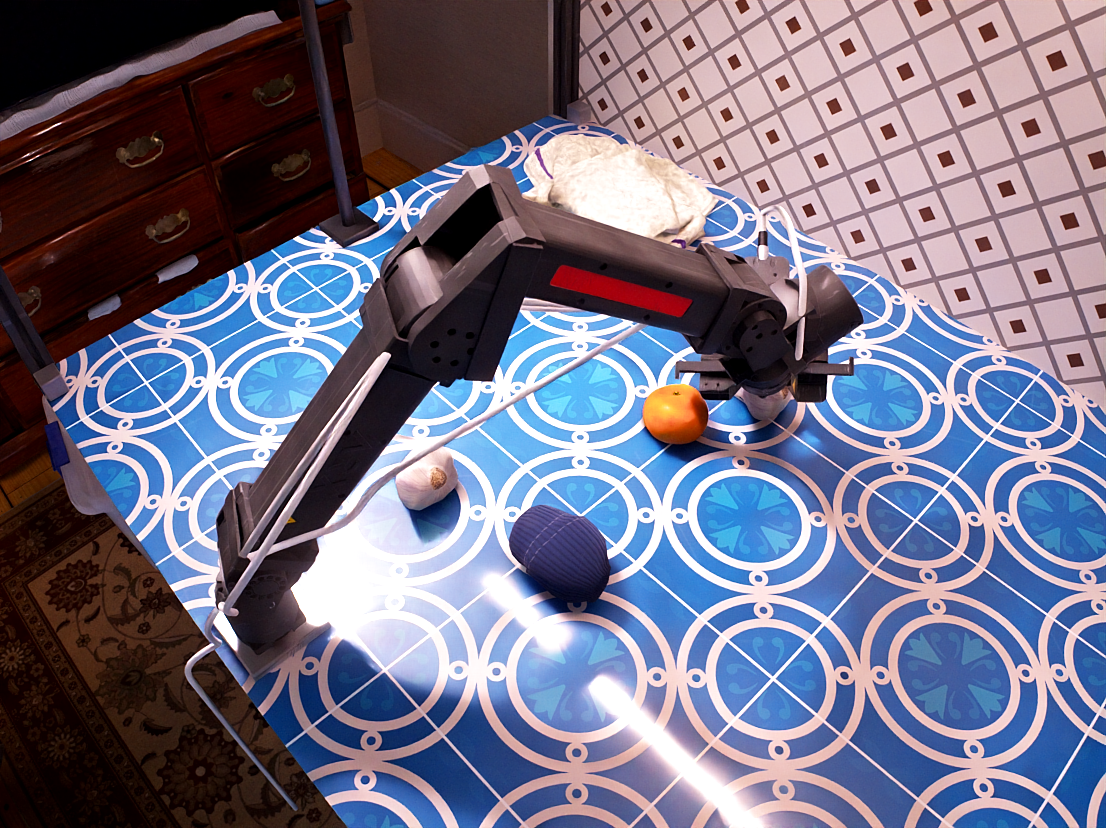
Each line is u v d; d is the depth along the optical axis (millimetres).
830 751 677
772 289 708
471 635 750
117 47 1701
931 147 933
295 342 999
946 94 884
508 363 976
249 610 663
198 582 782
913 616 759
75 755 1539
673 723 695
